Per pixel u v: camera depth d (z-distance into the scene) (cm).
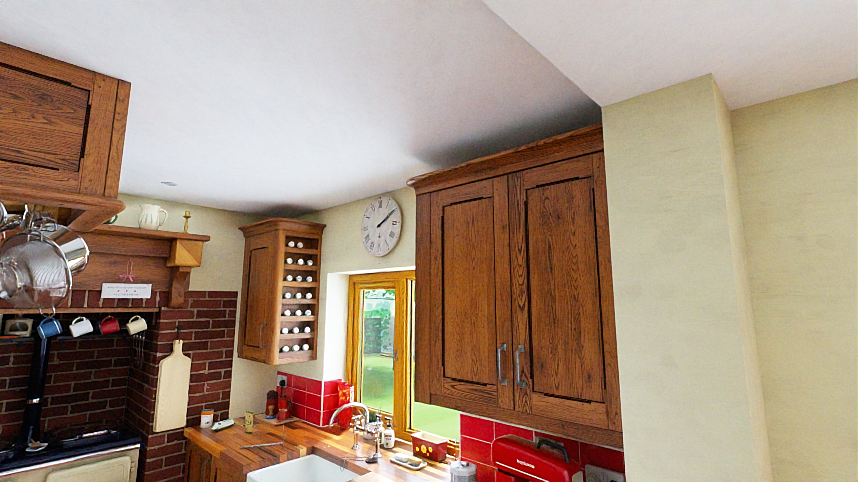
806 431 115.0
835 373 112.4
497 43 115.4
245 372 322.2
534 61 124.0
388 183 251.7
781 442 118.2
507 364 156.5
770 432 120.1
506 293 160.4
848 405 110.1
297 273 310.4
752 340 117.7
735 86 120.7
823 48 102.6
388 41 114.6
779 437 118.6
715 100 113.4
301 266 303.6
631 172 125.0
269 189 265.5
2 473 218.7
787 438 117.5
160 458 276.8
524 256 156.8
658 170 119.9
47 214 149.8
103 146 129.3
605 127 132.0
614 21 92.9
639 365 117.4
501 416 156.6
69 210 161.3
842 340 112.3
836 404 111.6
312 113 158.4
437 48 117.7
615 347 130.9
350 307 315.6
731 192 117.8
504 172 166.5
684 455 107.7
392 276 287.1
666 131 119.6
